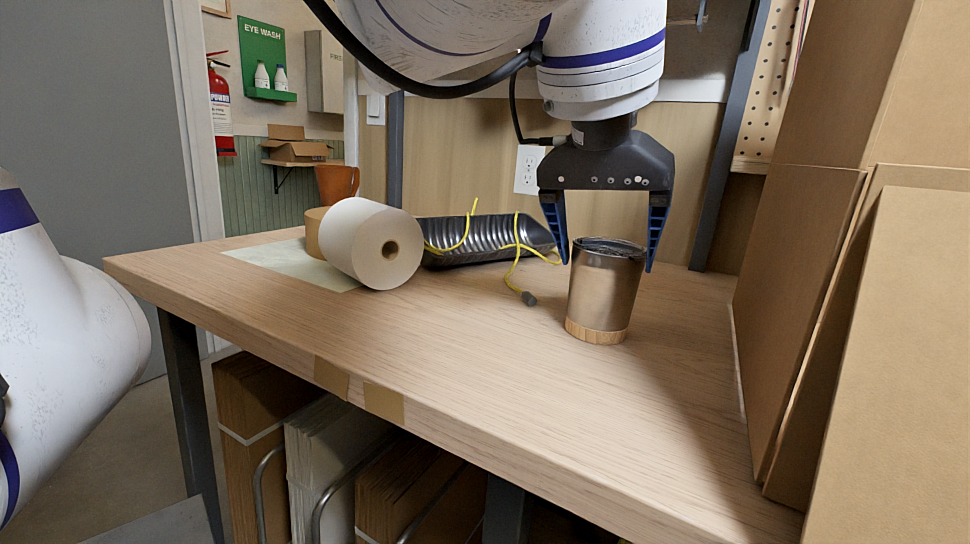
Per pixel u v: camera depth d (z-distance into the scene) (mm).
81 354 295
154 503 1252
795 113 464
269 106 2437
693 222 839
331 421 703
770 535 255
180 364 724
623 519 285
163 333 715
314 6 172
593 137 359
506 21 157
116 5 1470
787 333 289
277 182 2576
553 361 441
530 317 549
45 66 1352
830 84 333
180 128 1760
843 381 214
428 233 778
